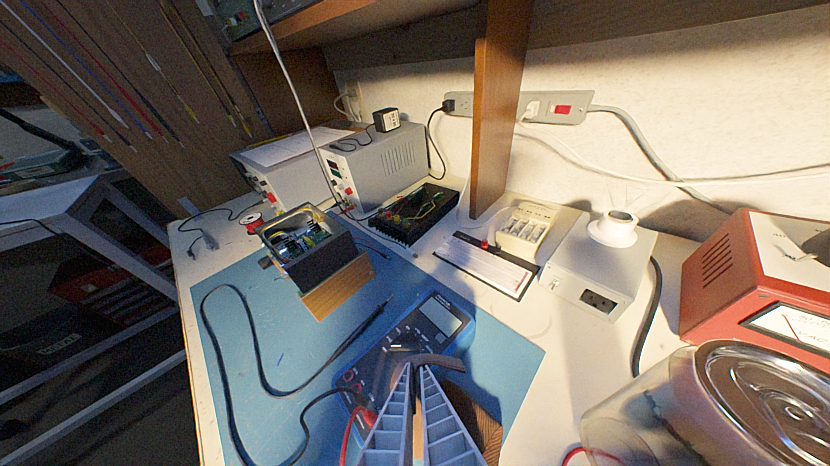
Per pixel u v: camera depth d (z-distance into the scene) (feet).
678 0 0.900
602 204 1.529
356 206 1.888
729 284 0.775
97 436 3.284
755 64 0.923
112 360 4.141
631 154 1.295
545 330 1.006
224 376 1.035
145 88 1.843
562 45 1.179
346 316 1.184
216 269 1.626
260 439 0.844
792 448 0.326
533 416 0.794
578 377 0.862
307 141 2.211
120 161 1.889
